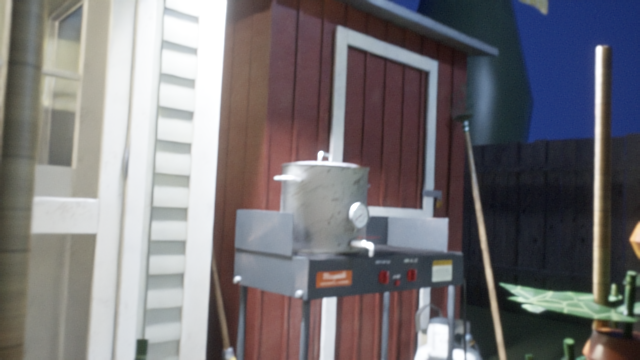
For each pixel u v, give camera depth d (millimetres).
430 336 2437
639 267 4865
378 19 2910
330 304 2609
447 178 3317
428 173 3141
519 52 10622
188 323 1805
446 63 3324
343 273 1706
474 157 6218
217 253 2634
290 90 2497
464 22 10542
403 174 3017
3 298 112
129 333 1678
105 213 1647
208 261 1858
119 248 1680
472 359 2347
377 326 2858
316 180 1741
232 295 2509
